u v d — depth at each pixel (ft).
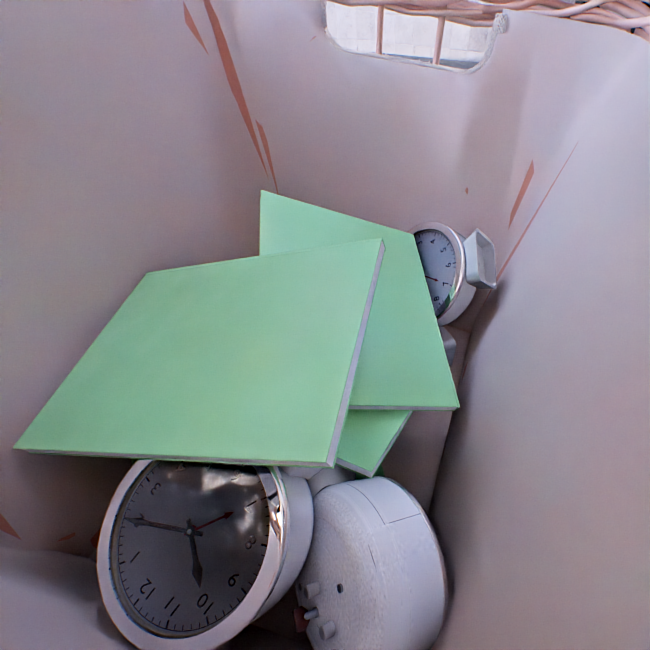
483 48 5.935
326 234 1.069
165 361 0.724
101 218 0.875
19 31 0.708
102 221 0.878
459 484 0.865
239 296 0.788
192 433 0.593
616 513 0.344
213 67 1.102
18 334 0.751
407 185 1.305
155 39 0.942
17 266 0.738
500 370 0.923
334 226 1.104
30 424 0.721
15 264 0.735
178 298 0.850
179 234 1.076
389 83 1.122
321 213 1.106
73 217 0.820
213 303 0.799
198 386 0.655
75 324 0.849
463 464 0.901
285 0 1.049
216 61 1.104
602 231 0.660
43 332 0.792
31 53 0.728
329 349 0.622
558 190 1.034
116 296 0.930
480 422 0.908
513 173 1.183
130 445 0.615
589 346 0.538
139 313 0.857
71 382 0.767
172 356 0.727
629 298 0.487
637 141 0.655
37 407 0.796
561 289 0.740
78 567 0.832
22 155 0.729
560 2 0.957
